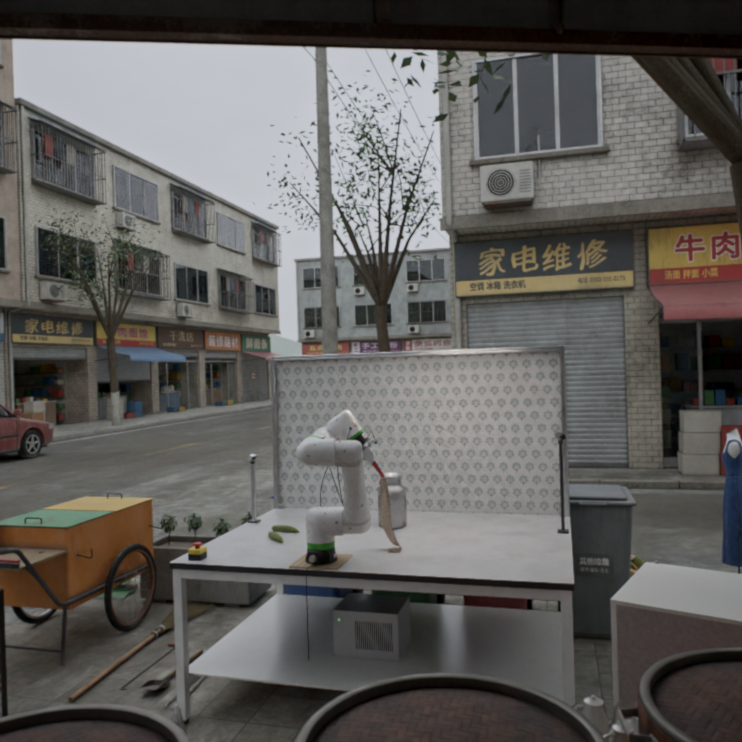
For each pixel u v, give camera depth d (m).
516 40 1.365
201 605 5.045
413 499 4.332
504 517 4.084
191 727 3.307
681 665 1.402
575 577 4.214
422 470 4.314
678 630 2.340
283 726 3.293
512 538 3.587
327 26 1.319
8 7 1.277
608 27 1.423
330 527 3.190
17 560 3.871
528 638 3.665
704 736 1.130
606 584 4.169
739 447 4.995
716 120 3.972
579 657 3.955
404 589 3.028
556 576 2.927
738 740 1.106
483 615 4.021
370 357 4.368
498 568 3.067
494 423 4.190
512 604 4.324
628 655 2.437
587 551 4.185
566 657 2.845
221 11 1.325
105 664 4.063
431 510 4.301
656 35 1.402
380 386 4.382
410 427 4.332
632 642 2.428
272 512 4.439
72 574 4.173
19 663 4.119
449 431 4.265
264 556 3.388
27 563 3.785
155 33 1.285
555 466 4.095
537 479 4.124
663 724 1.148
